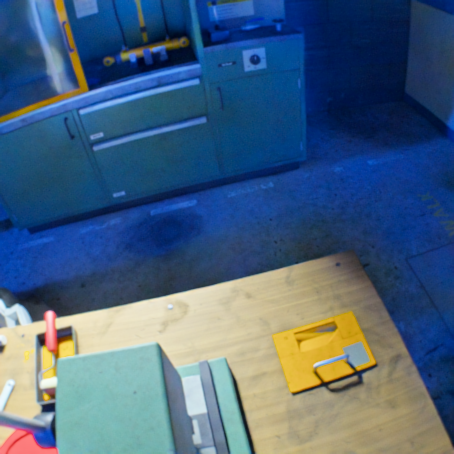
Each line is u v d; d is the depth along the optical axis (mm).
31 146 1846
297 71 1934
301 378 587
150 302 746
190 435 344
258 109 2050
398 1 2403
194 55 1966
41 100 1865
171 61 1941
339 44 2609
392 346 607
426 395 524
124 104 1843
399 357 588
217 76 1862
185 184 2288
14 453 420
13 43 1996
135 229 2216
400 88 2987
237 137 2146
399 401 528
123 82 1759
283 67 1902
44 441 299
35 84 2159
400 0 2398
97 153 1996
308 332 653
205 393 550
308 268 765
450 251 1797
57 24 2018
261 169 2405
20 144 1816
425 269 1742
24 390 602
